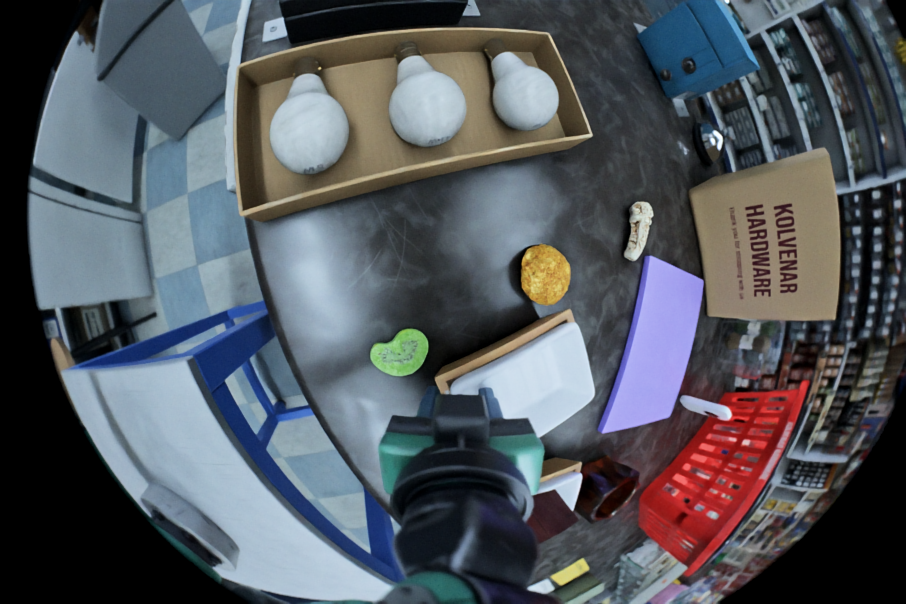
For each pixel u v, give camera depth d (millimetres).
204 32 747
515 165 263
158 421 71
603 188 301
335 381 179
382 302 204
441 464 75
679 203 362
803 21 523
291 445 716
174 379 98
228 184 198
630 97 352
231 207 802
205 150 766
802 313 196
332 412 172
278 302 174
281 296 175
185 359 111
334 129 159
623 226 306
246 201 150
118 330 294
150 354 226
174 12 305
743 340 345
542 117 223
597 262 284
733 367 422
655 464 297
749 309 288
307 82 165
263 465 129
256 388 632
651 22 448
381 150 216
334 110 160
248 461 113
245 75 158
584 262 278
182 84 546
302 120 143
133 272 466
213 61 632
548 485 180
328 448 778
